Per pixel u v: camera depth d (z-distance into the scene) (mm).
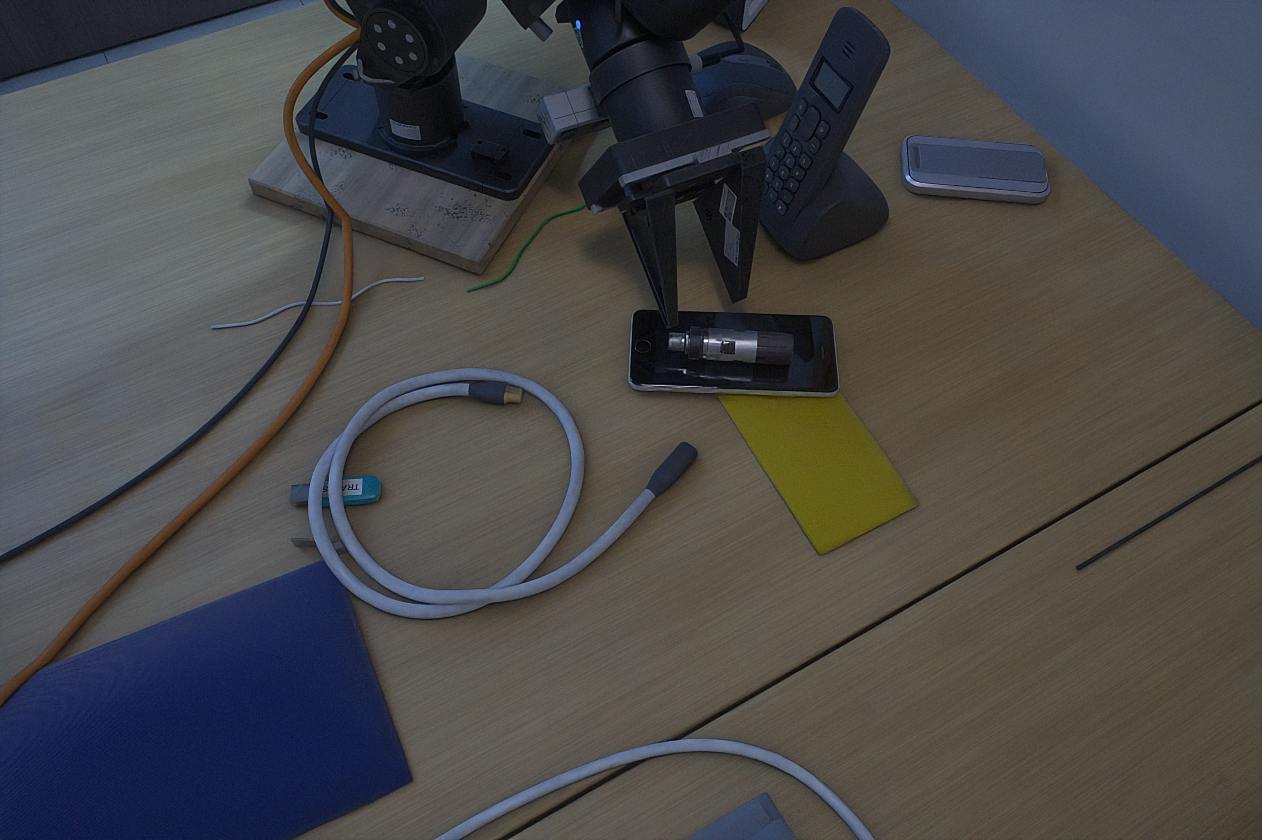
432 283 694
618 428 633
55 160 751
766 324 670
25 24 1849
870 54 597
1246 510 612
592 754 524
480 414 637
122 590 567
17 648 547
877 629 565
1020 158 758
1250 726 540
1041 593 579
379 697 532
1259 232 694
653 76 574
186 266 697
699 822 507
